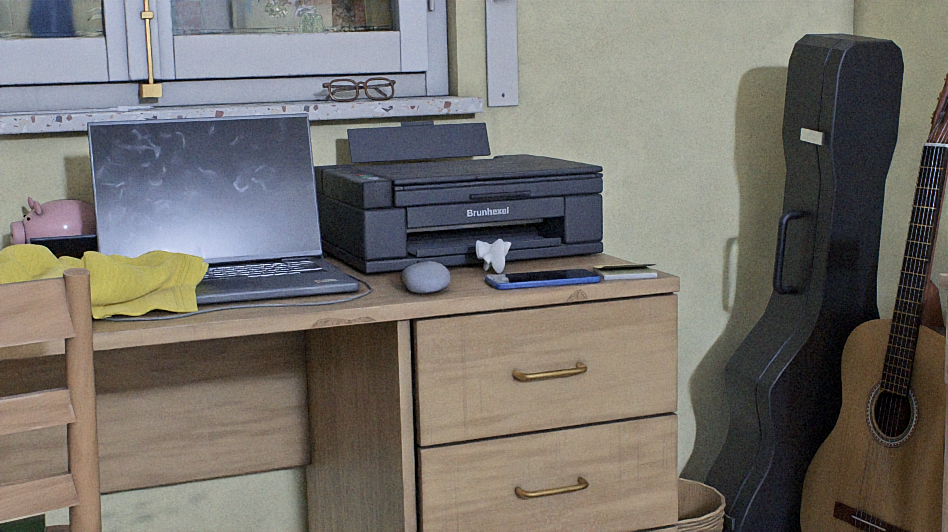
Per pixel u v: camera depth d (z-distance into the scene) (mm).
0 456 2100
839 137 2259
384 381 1824
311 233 2013
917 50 2477
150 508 2276
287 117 2022
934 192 2201
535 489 1835
